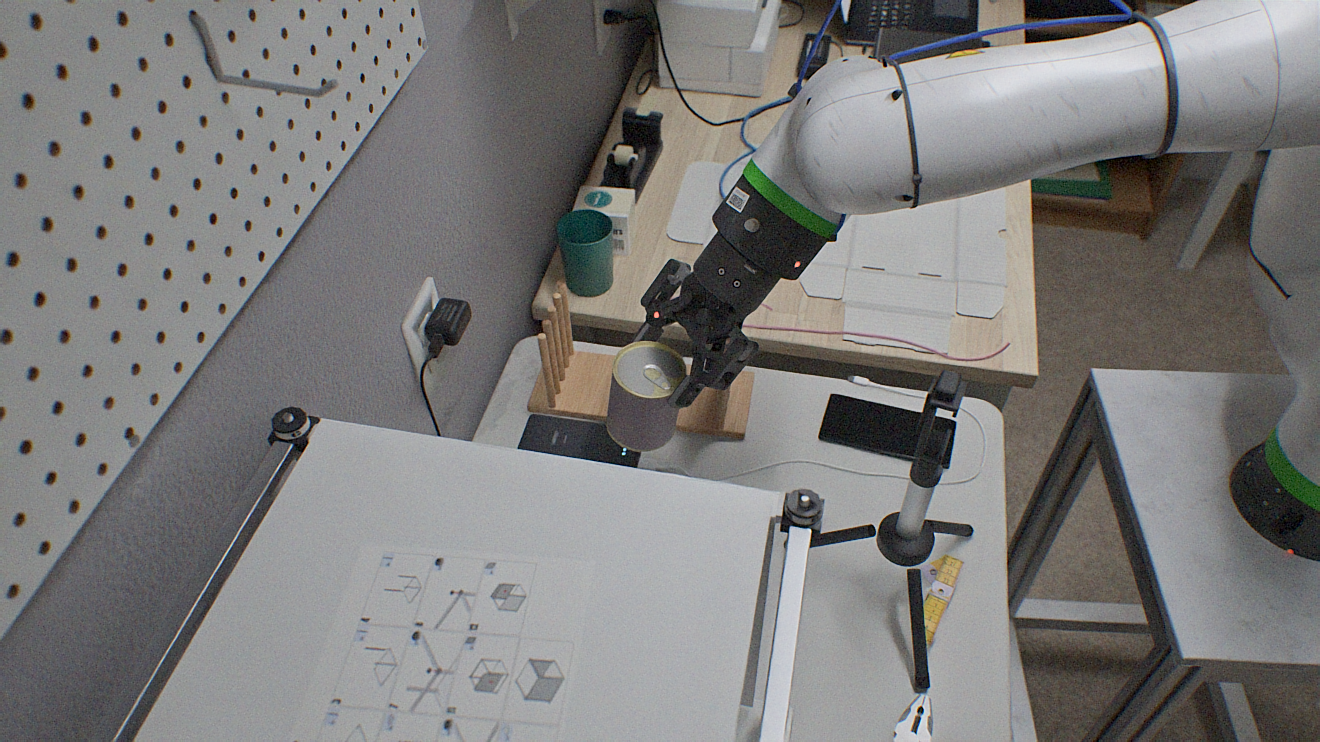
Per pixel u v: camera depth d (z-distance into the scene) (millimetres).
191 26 549
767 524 629
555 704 551
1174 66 661
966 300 1274
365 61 743
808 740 895
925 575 998
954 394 757
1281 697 1683
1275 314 1038
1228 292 2348
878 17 1744
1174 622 1005
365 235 832
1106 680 1708
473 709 550
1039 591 1824
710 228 1381
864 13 1754
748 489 651
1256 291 1086
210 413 658
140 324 544
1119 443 1158
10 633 516
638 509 638
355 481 657
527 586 600
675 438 1131
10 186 446
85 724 584
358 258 826
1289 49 642
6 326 455
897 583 1001
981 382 1244
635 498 644
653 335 990
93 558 570
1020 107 678
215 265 601
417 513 639
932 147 690
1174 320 2289
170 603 648
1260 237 1040
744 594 595
